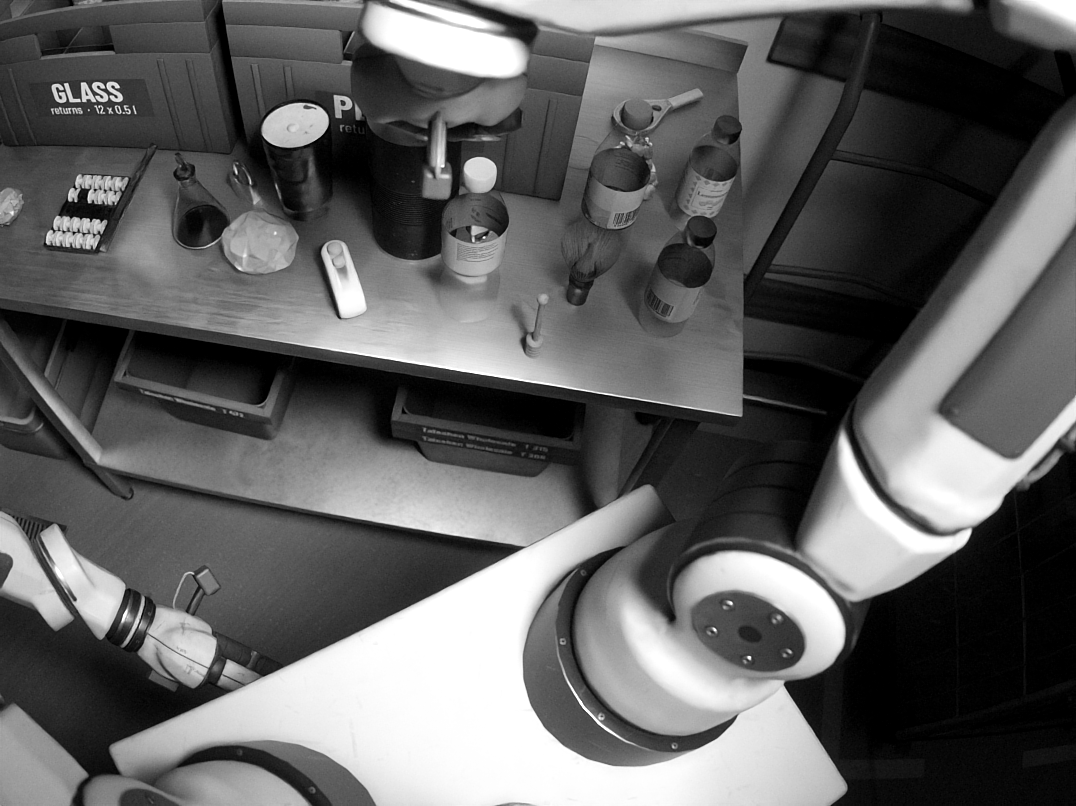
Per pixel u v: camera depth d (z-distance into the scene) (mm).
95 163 996
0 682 1430
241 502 1707
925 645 1541
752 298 1718
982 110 1155
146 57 856
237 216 976
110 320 906
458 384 1603
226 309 915
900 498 379
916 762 1590
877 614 1745
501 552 1726
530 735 603
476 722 604
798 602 433
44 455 1672
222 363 1603
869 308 1685
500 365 921
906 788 1561
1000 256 310
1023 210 296
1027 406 319
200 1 782
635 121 815
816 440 1872
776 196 1464
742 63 1205
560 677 575
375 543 1703
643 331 962
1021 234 298
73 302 897
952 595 1597
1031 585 1624
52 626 646
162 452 1507
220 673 716
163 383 1478
